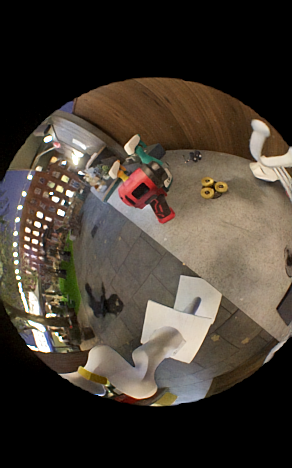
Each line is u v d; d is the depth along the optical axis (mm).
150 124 378
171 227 363
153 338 299
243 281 190
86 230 3676
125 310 1506
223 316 750
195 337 298
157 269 1391
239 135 155
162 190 259
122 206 597
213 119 158
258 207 196
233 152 291
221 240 257
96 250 2595
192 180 362
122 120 364
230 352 440
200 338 284
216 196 278
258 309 131
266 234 172
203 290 975
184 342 305
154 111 241
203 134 300
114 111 244
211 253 266
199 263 278
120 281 1739
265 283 144
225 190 253
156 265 1422
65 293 4877
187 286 1091
